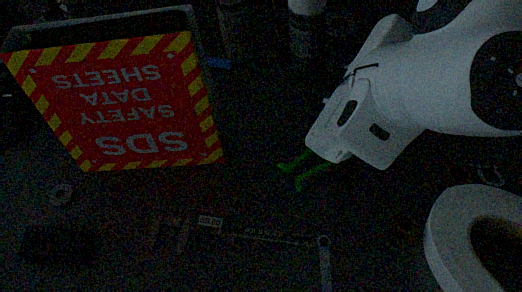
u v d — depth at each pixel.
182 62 0.532
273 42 0.878
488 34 0.287
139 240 0.618
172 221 0.626
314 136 0.498
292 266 0.550
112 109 0.603
